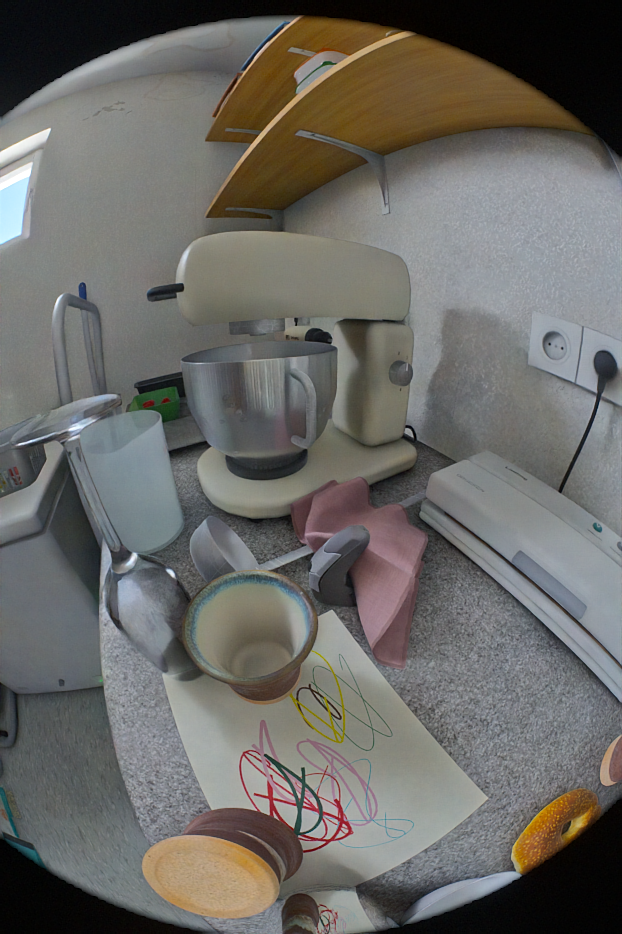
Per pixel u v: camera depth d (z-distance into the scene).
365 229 0.470
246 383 0.279
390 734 0.148
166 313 0.838
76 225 0.509
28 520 0.436
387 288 0.316
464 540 0.285
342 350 0.425
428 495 0.326
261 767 0.132
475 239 0.281
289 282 0.265
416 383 0.524
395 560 0.259
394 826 0.078
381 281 0.307
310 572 0.248
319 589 0.254
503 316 0.307
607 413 0.201
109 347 0.801
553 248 0.176
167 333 0.875
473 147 0.158
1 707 0.508
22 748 0.394
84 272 0.624
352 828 0.083
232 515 0.383
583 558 0.171
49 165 0.271
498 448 0.393
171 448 0.528
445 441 0.499
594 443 0.231
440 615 0.235
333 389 0.338
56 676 0.651
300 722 0.164
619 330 0.143
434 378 0.479
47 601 0.533
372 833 0.076
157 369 0.921
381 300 0.322
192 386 0.307
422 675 0.187
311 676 0.199
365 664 0.204
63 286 0.610
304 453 0.422
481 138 0.131
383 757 0.132
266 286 0.259
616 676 0.085
